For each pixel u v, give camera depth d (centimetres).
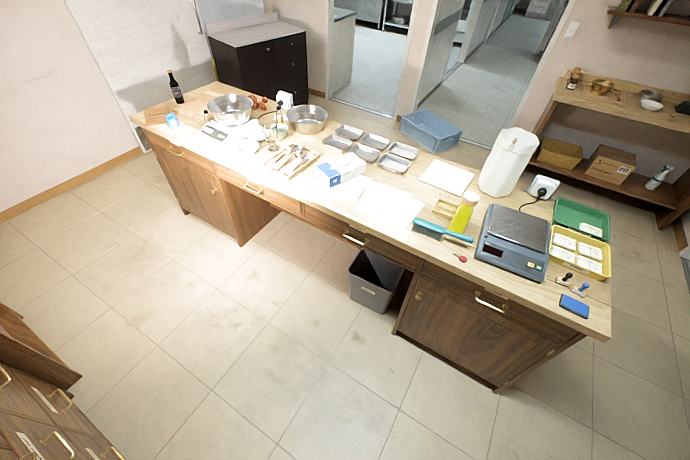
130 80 263.8
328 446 144.8
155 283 201.6
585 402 163.2
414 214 134.6
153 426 147.1
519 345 128.3
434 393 162.9
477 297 120.5
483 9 501.3
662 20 202.7
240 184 168.5
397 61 524.3
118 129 276.0
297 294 200.7
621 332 192.3
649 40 224.4
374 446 145.6
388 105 403.3
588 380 171.1
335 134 174.0
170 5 266.8
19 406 100.6
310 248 228.3
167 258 216.1
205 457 139.8
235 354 172.3
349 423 151.6
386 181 150.3
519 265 112.9
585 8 231.5
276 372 166.6
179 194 224.1
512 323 122.7
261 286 203.7
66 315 183.7
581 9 232.9
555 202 144.9
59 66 224.3
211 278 206.3
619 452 148.3
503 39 650.9
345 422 151.8
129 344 173.5
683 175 259.6
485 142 348.0
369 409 156.3
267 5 360.5
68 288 196.2
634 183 267.3
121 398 154.7
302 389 161.3
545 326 114.2
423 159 165.3
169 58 284.3
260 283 205.3
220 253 221.2
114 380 160.3
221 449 142.1
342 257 223.7
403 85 342.2
